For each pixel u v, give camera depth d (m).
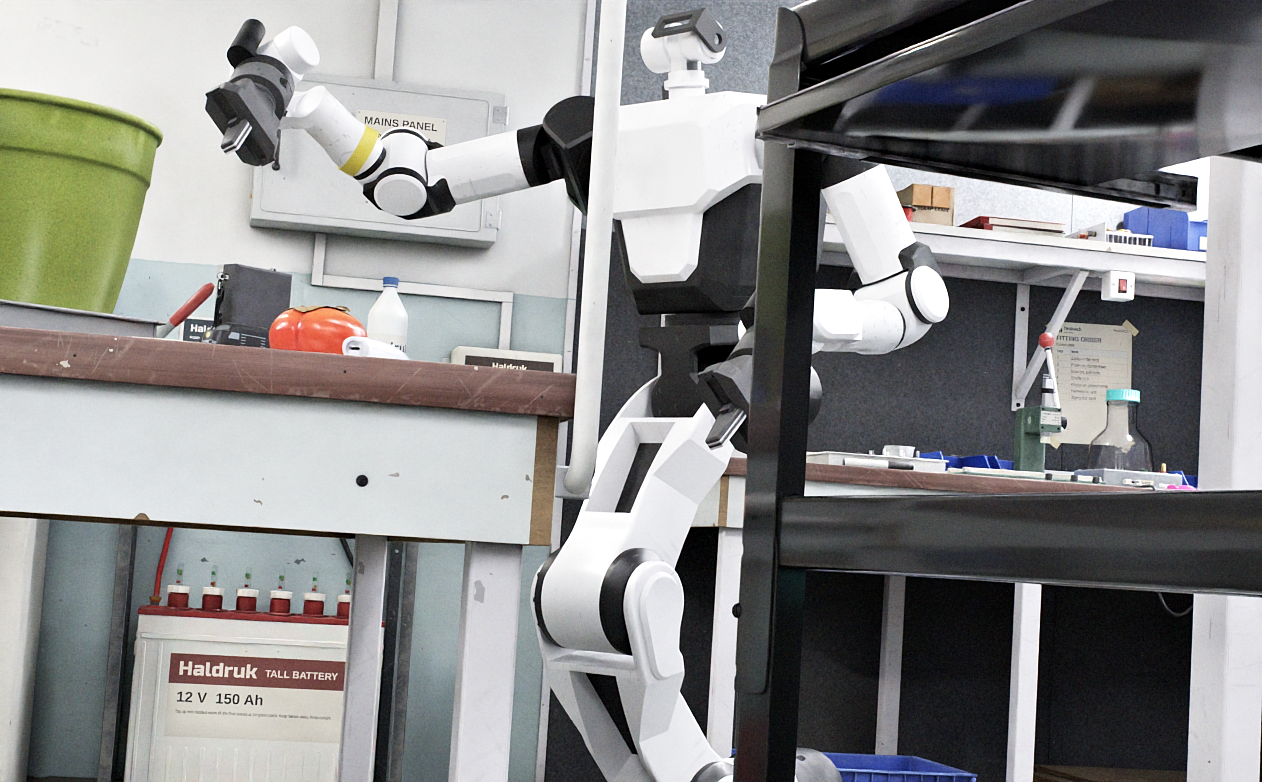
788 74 1.474
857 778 3.755
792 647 1.486
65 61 4.270
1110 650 4.694
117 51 4.295
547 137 2.904
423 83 4.436
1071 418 4.715
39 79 4.255
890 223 2.599
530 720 4.381
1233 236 2.701
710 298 2.675
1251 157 1.682
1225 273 2.714
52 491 1.375
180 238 4.294
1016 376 4.689
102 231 1.968
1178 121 1.314
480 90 4.464
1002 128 1.365
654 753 2.600
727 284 2.667
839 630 4.552
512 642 1.455
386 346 1.505
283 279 1.894
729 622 3.601
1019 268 4.667
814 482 3.637
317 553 4.308
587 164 2.846
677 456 2.617
